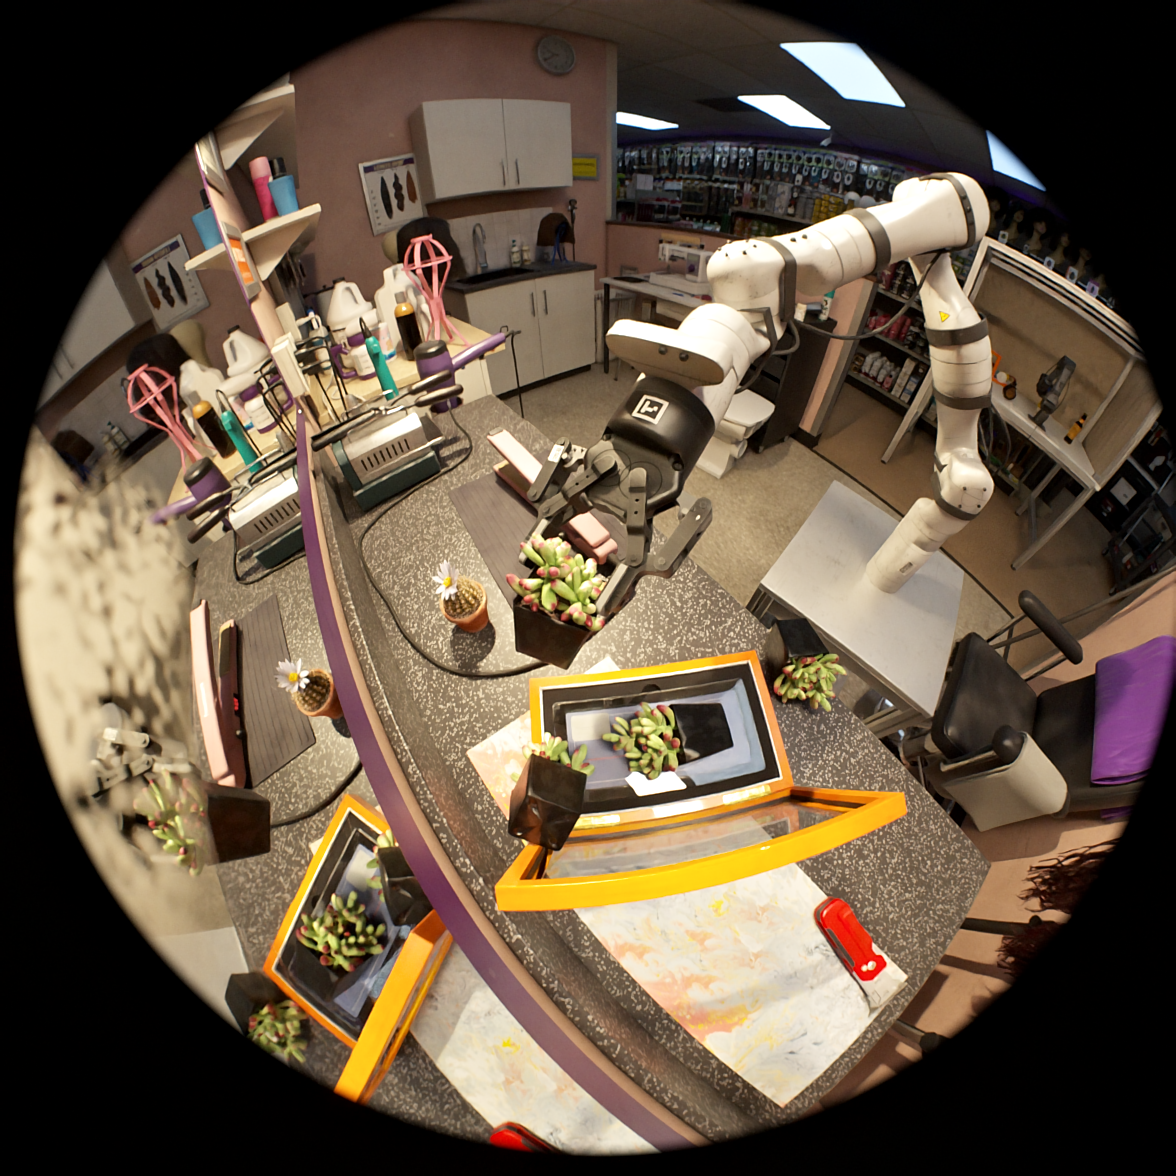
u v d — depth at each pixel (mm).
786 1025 173
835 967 206
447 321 904
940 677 520
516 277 1797
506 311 1945
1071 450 1044
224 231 263
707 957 235
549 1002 164
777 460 2032
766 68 1079
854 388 2823
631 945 248
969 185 143
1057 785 337
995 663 712
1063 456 997
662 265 2165
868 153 2122
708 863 165
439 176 1245
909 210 185
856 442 2223
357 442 522
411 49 645
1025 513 1883
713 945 242
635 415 239
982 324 255
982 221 164
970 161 1135
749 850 168
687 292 1820
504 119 1134
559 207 1969
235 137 233
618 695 389
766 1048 159
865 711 1130
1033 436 1115
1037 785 360
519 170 1437
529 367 2342
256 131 255
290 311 675
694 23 702
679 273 2108
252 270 427
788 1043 158
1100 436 952
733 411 1554
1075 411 1151
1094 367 890
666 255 1783
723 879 158
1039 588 1441
